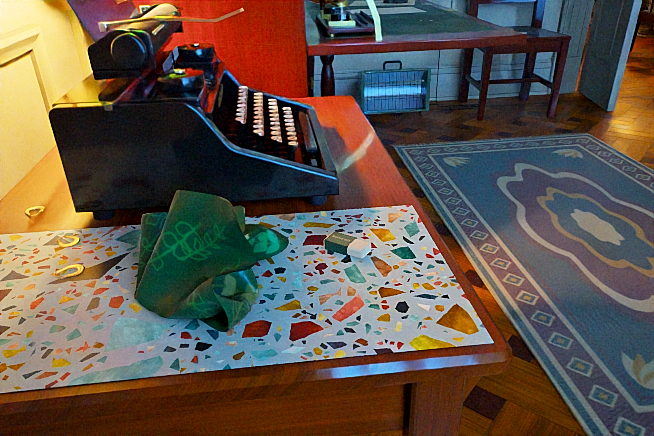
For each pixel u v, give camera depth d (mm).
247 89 753
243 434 443
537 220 1978
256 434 445
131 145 548
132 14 760
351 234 545
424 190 2237
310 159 645
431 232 547
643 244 1811
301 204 612
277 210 600
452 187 2257
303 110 841
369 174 686
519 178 2323
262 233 474
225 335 409
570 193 2176
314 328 414
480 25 1282
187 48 717
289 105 834
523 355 1357
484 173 2381
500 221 1978
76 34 1085
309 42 1139
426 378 385
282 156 700
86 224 580
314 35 1220
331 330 411
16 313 441
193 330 415
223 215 398
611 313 1488
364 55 3319
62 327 423
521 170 2401
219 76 704
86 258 515
